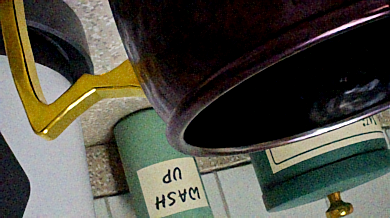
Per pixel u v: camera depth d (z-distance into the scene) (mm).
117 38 288
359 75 160
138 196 398
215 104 156
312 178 354
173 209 384
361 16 78
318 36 80
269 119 159
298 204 396
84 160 236
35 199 191
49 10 217
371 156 357
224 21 87
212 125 149
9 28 129
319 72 166
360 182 380
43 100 127
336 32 80
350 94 159
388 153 370
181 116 100
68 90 122
